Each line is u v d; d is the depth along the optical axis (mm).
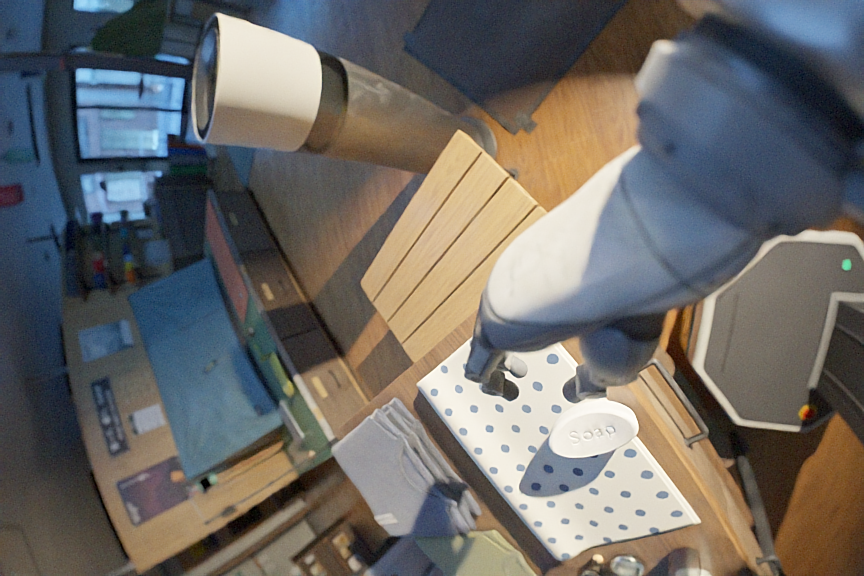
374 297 994
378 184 1464
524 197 598
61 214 3101
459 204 702
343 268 1827
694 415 273
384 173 1420
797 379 425
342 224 1732
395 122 643
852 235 306
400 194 1386
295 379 1699
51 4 1190
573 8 723
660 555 240
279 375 1741
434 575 1856
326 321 2129
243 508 1955
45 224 2340
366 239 1620
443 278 786
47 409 1516
